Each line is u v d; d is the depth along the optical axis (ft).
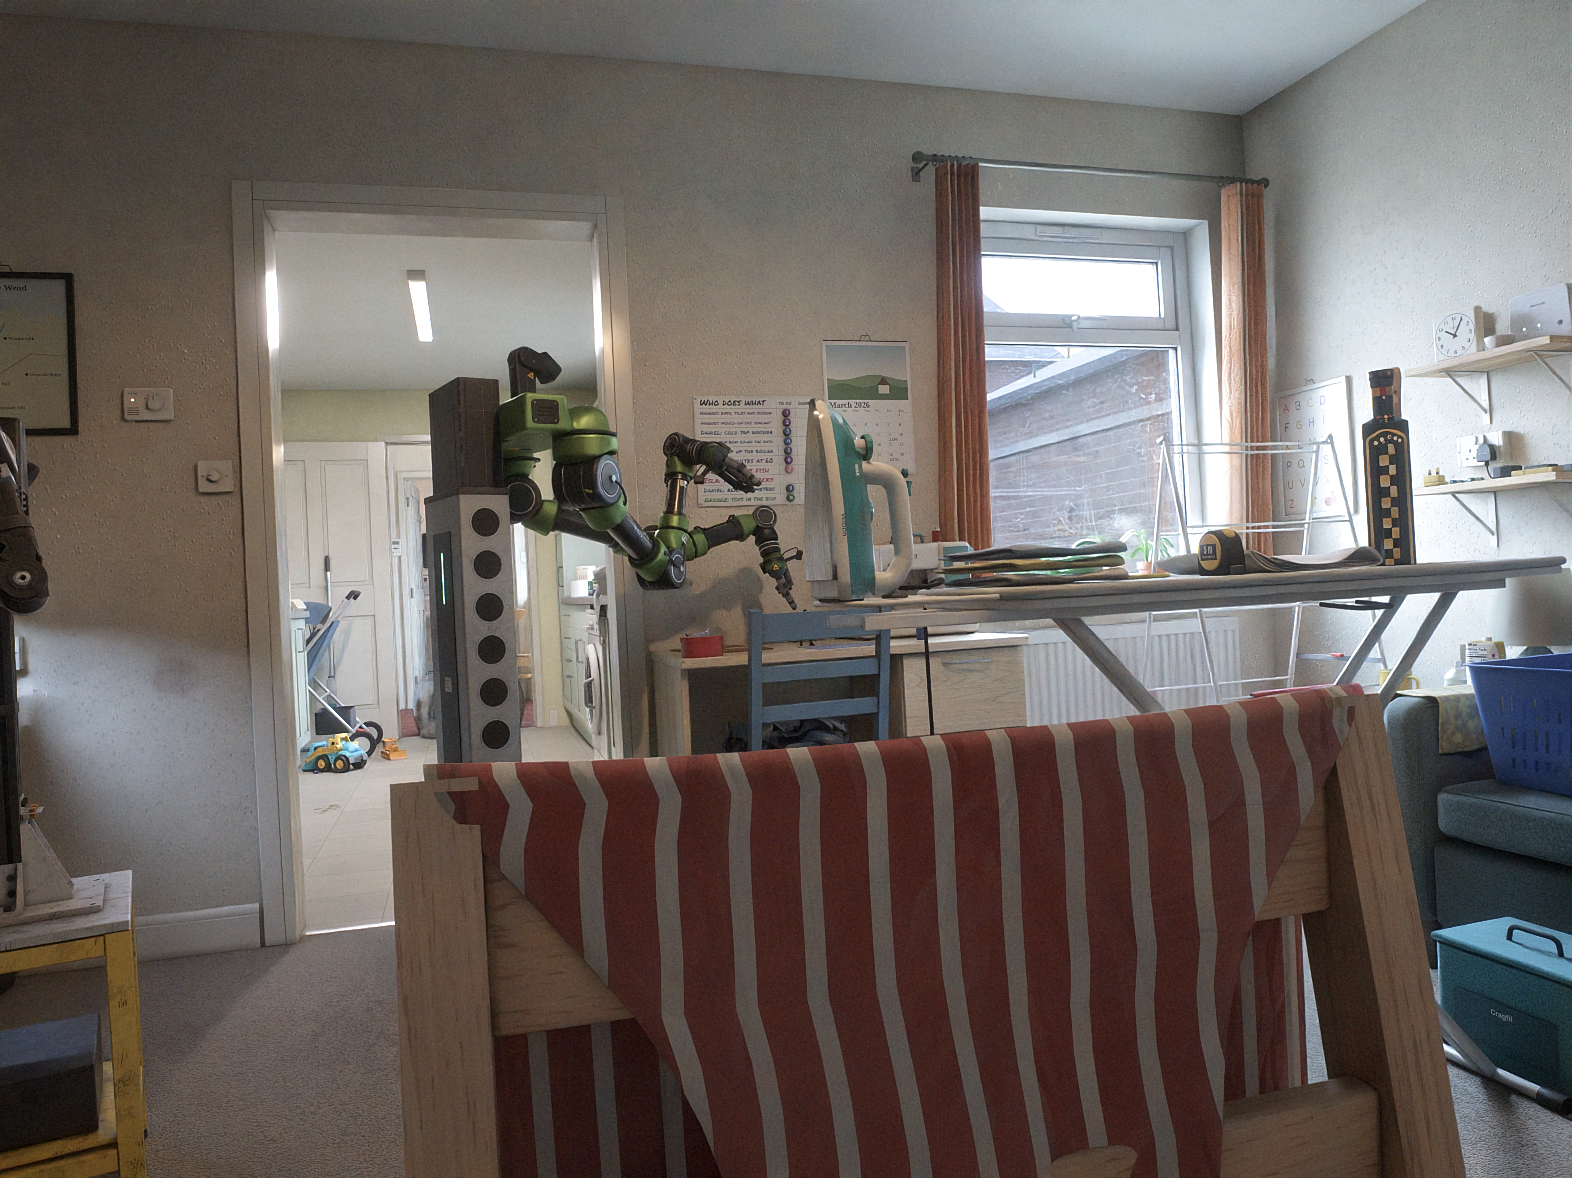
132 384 9.392
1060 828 1.237
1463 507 9.750
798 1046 1.140
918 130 11.566
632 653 10.522
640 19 9.960
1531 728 6.842
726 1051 1.123
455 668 7.716
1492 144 9.646
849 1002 1.165
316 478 23.279
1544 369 9.294
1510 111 9.456
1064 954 1.232
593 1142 1.205
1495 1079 5.902
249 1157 5.832
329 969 8.879
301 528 23.156
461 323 18.715
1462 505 9.738
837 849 1.173
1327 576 5.031
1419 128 10.385
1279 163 12.210
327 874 12.081
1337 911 1.340
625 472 10.545
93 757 9.238
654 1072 1.219
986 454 11.272
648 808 1.120
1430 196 10.312
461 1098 1.023
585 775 1.114
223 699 9.540
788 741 9.566
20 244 9.167
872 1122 1.122
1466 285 9.991
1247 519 12.271
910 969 1.187
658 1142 1.221
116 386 9.356
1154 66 11.397
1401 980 1.294
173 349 9.491
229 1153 5.883
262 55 9.748
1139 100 12.225
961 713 9.842
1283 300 12.270
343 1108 6.377
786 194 11.130
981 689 9.904
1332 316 11.584
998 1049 1.186
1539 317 9.059
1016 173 11.886
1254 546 12.303
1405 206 10.598
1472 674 7.190
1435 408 10.393
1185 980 1.232
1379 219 10.912
